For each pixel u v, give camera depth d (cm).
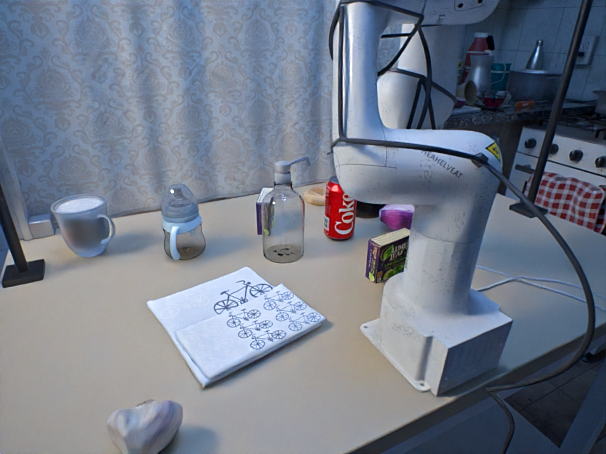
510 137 162.8
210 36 82.9
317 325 55.4
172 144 88.2
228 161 95.8
